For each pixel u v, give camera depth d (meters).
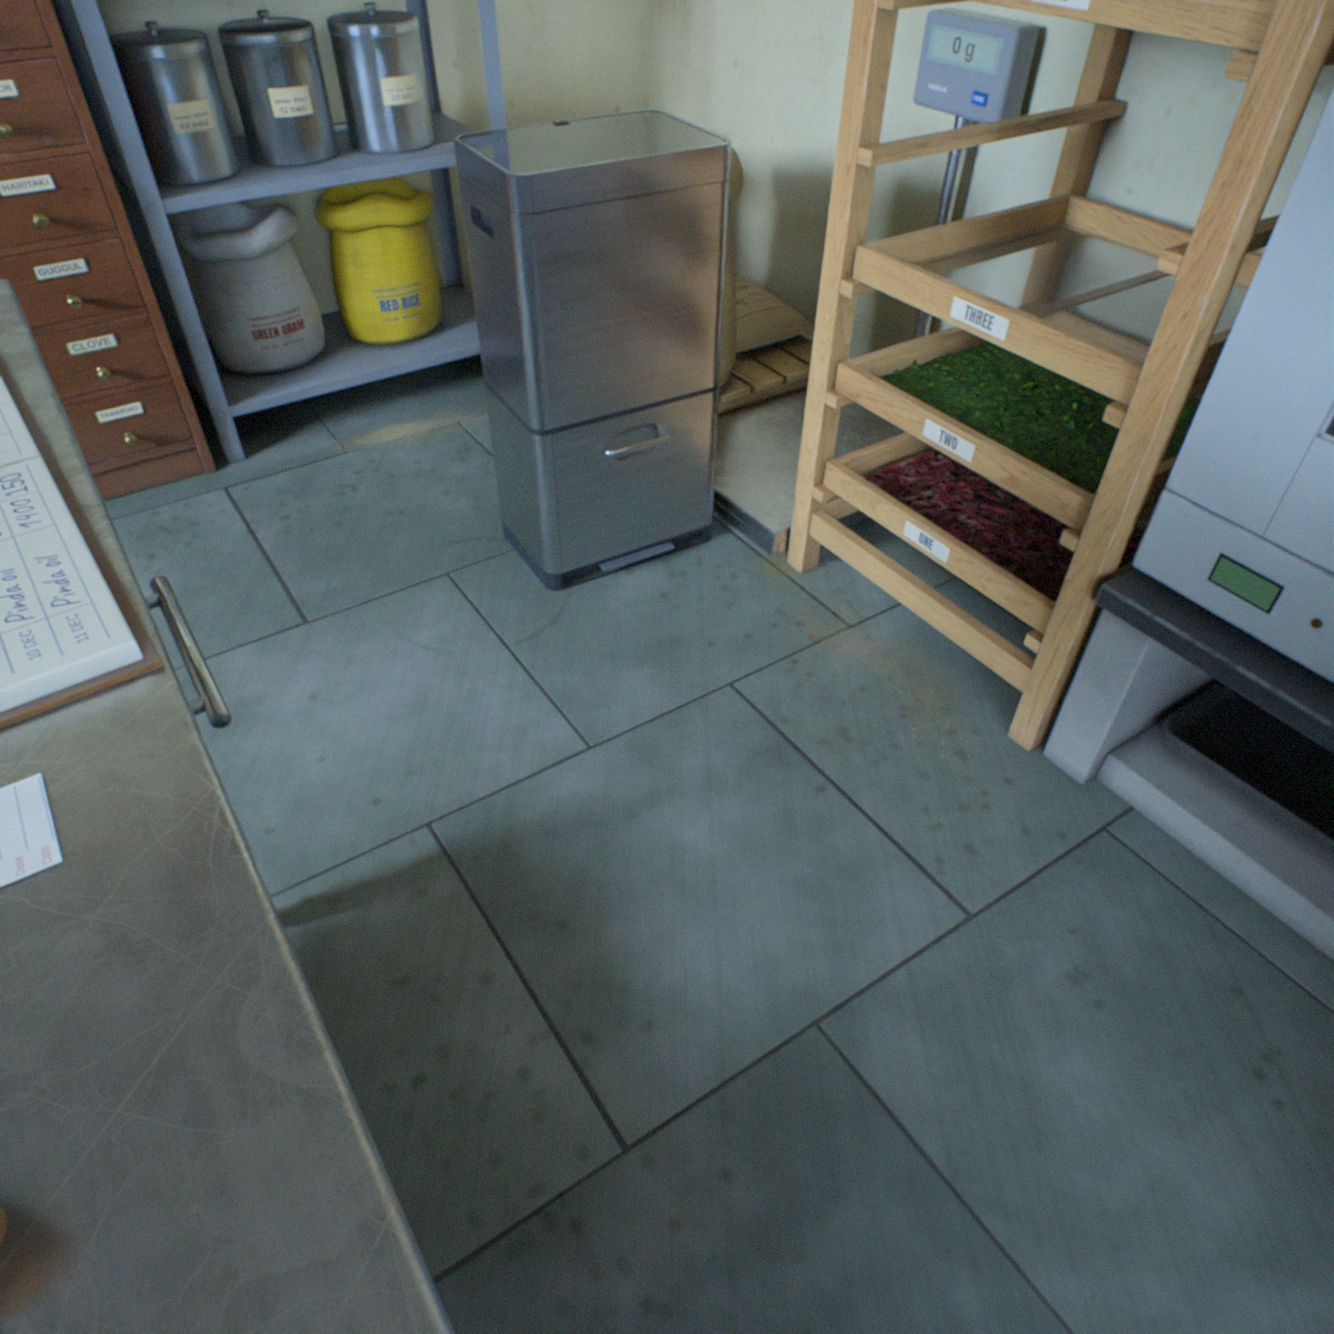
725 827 1.427
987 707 1.619
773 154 2.341
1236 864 1.336
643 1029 1.193
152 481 2.108
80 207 1.747
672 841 1.407
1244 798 1.394
